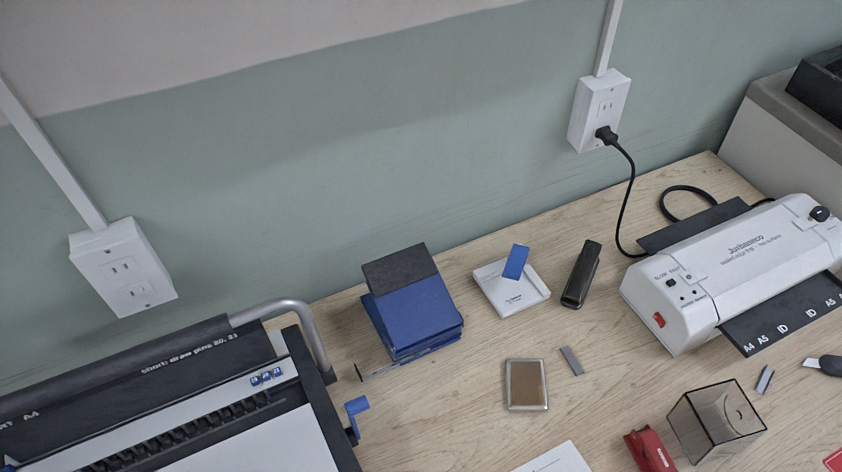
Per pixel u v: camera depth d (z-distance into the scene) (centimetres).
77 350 76.6
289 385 72.9
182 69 56.9
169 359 64.6
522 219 106.2
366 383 82.2
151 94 57.2
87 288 70.2
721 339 89.1
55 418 62.5
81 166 59.0
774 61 109.0
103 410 65.4
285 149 69.7
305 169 73.4
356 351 85.4
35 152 54.7
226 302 83.9
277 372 72.0
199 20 54.4
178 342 61.3
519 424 79.3
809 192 104.6
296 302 66.6
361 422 78.6
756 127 109.4
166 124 60.1
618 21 81.4
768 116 106.2
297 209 77.7
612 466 76.2
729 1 90.0
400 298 81.9
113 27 51.4
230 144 65.5
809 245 89.5
